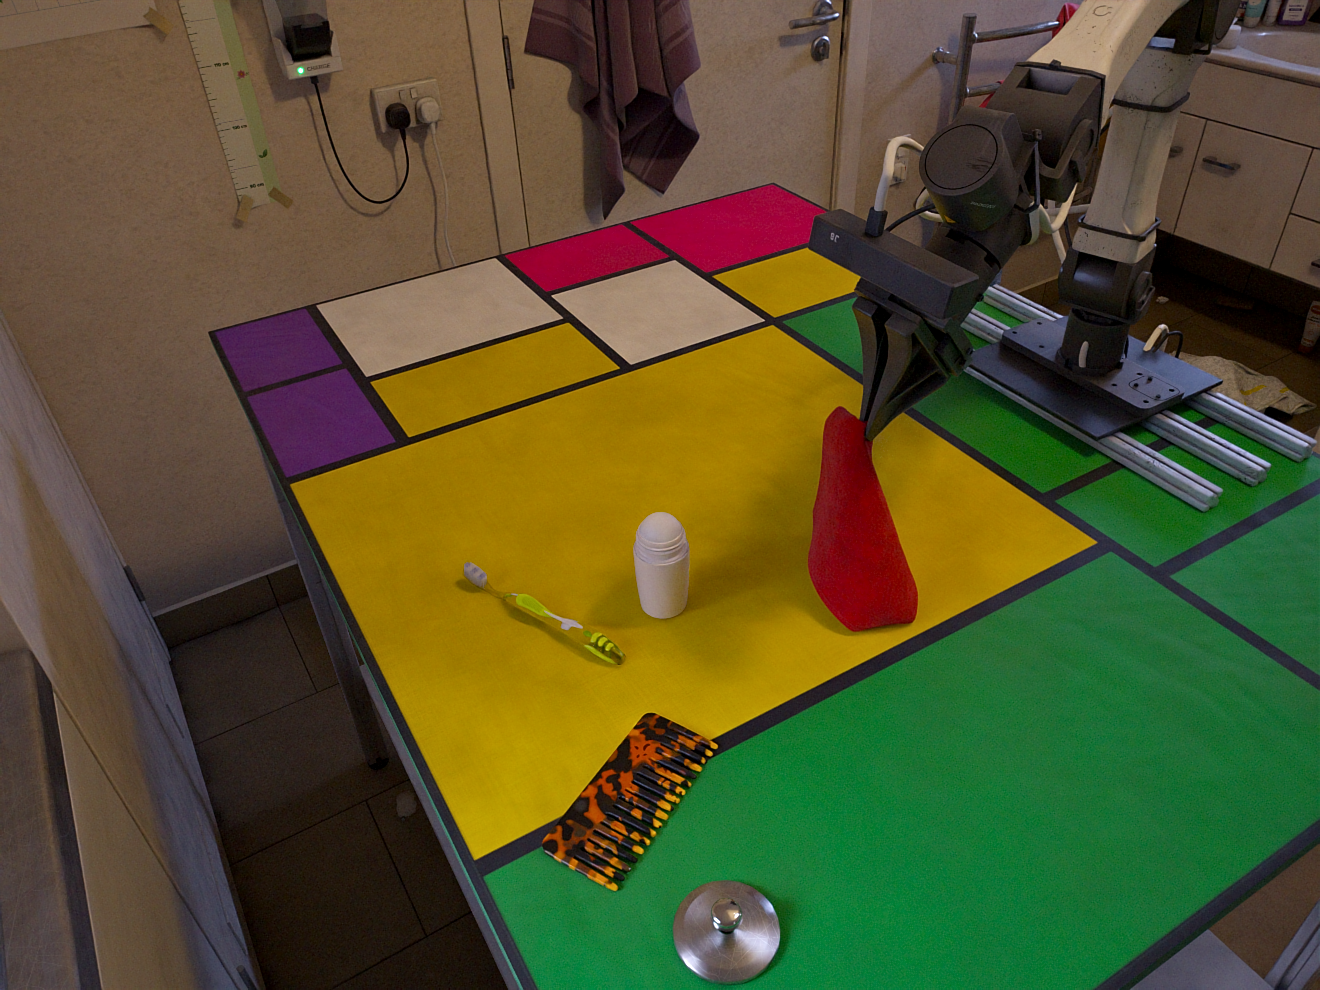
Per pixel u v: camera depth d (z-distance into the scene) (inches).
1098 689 30.48
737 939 24.31
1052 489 38.39
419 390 46.10
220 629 84.45
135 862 36.88
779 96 87.38
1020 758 28.58
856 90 90.74
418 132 72.16
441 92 71.56
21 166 60.52
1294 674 30.65
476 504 39.07
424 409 44.77
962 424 42.14
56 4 57.38
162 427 73.32
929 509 37.72
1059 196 28.95
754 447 41.40
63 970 24.51
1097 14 29.61
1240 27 98.72
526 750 29.50
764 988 23.67
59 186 62.10
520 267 56.34
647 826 27.29
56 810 28.68
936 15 91.79
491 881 26.17
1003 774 28.18
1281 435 39.30
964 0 92.62
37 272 63.88
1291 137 96.07
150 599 79.96
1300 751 28.40
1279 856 25.85
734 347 48.13
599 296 53.05
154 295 68.33
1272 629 32.16
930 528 36.83
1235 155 101.25
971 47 90.77
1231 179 102.45
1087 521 36.80
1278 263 101.34
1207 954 50.12
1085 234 38.68
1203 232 107.02
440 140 73.31
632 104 76.95
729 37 81.78
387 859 66.43
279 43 62.63
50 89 59.32
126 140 62.74
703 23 79.89
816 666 31.67
